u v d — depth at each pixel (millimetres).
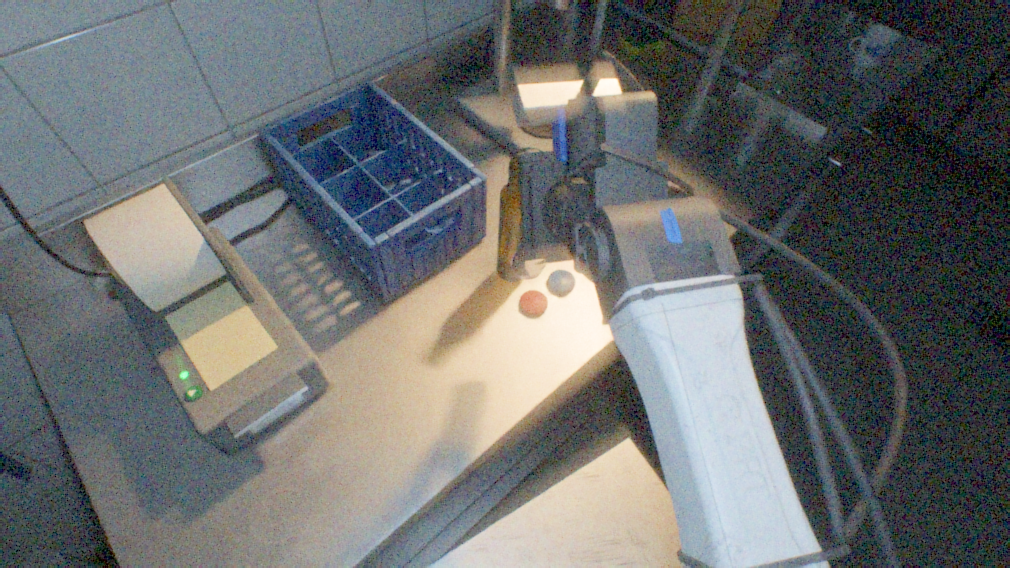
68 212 725
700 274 303
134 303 657
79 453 639
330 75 891
